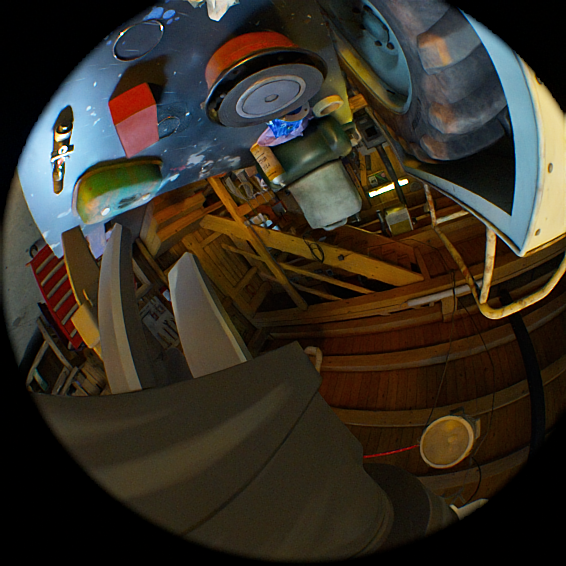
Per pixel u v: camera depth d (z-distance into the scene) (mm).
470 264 1884
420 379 1679
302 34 89
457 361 1501
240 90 109
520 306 185
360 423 1464
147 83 59
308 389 52
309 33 88
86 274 56
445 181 308
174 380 92
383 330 2694
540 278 893
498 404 553
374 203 4601
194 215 2465
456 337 1773
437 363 1681
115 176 140
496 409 582
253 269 4314
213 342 58
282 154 597
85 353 871
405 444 1037
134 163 170
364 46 279
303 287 2912
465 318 1872
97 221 147
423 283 2029
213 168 479
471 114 110
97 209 129
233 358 53
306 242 2366
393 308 2271
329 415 51
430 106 176
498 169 241
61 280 337
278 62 98
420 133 315
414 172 579
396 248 2800
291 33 83
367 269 2296
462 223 2137
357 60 412
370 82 475
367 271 2314
